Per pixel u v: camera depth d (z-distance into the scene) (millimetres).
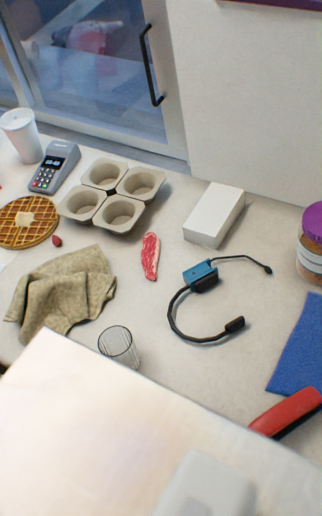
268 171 1193
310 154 1094
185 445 442
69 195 1306
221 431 444
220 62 1044
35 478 445
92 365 505
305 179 1152
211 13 973
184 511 344
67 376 502
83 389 490
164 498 356
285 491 406
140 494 423
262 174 1210
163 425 456
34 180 1399
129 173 1322
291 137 1087
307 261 1029
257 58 992
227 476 357
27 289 1138
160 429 454
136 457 442
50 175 1394
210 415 454
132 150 1456
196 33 1024
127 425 461
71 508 424
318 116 1015
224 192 1225
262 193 1257
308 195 1182
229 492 350
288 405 868
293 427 890
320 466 413
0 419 485
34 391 498
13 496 438
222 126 1167
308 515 392
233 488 351
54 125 1594
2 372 1959
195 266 1114
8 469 454
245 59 1008
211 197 1222
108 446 452
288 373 958
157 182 1283
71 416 475
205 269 1104
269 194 1247
